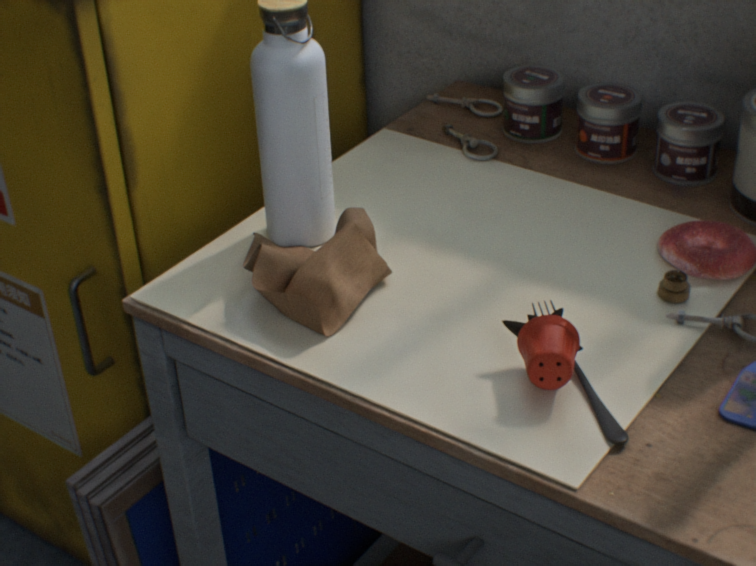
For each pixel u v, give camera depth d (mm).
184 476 1288
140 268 1434
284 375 1079
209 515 1347
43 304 1563
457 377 1054
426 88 1655
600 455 963
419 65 1642
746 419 991
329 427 1086
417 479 1053
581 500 928
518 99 1401
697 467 951
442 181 1350
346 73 1655
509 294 1158
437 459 1016
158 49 1340
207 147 1462
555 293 1157
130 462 1454
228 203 1530
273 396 1114
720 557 871
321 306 1127
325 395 1057
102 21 1258
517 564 1028
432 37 1605
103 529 1417
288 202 1208
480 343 1094
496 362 1070
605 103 1349
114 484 1425
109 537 1417
